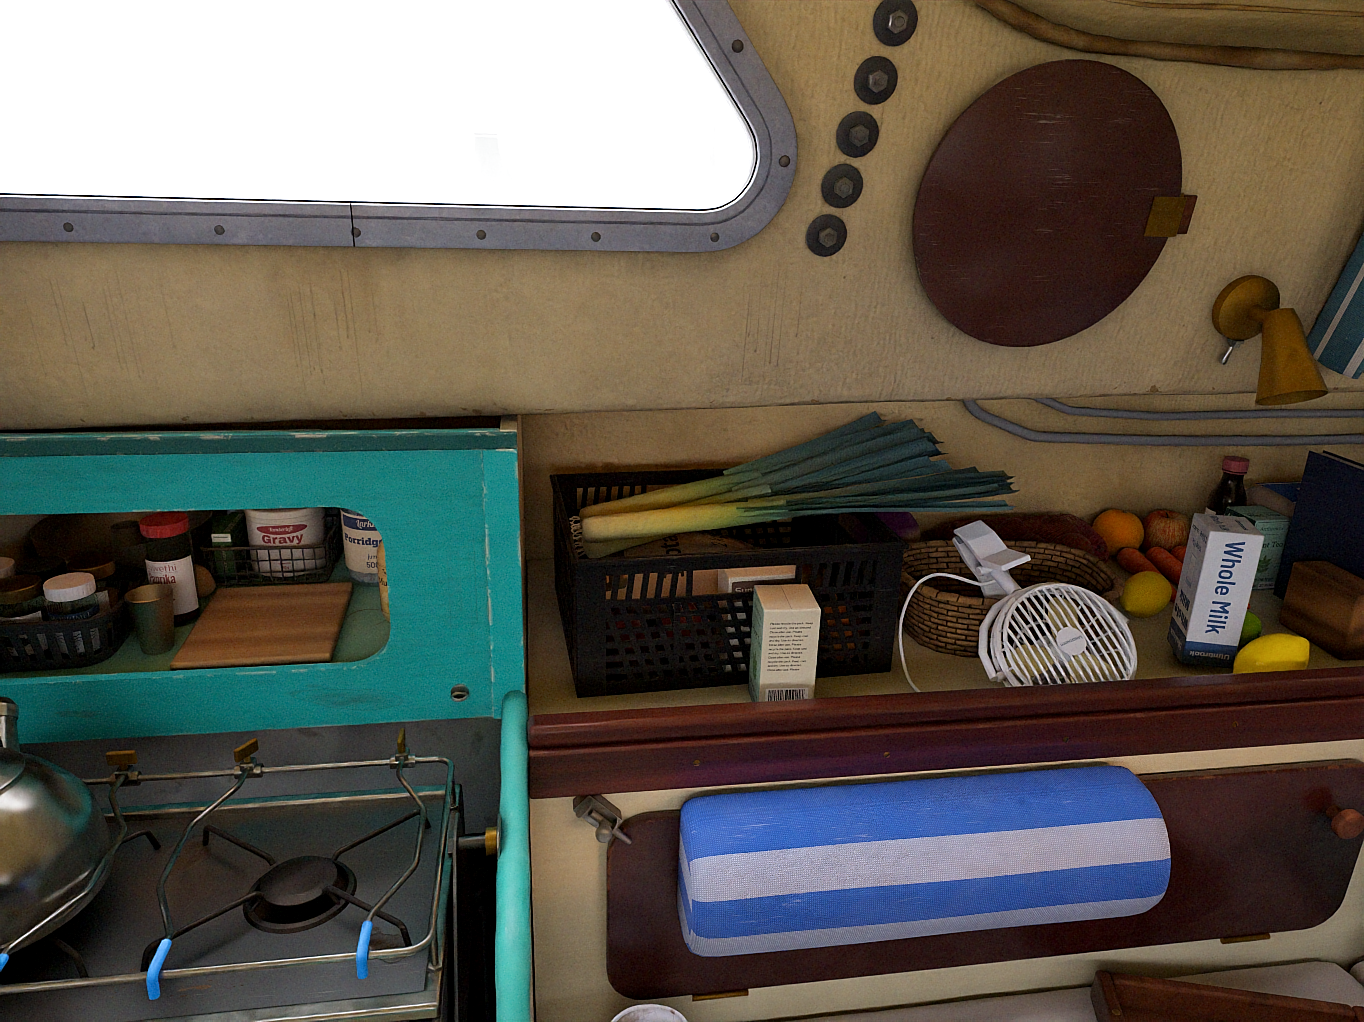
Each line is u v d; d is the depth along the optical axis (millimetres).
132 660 955
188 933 735
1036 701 968
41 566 960
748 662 1095
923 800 934
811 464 1276
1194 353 988
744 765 928
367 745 1090
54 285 798
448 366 883
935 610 1168
